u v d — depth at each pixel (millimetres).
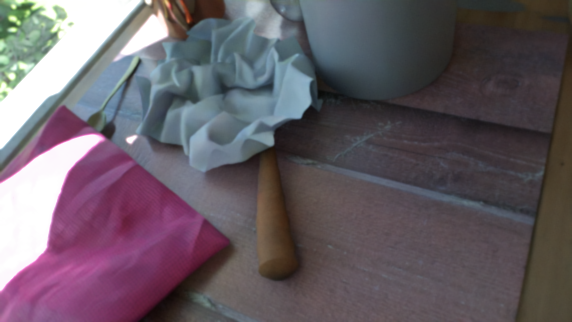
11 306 310
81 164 366
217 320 287
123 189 352
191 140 345
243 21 409
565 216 275
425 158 321
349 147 342
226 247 317
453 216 291
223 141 352
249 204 333
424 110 346
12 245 349
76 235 345
